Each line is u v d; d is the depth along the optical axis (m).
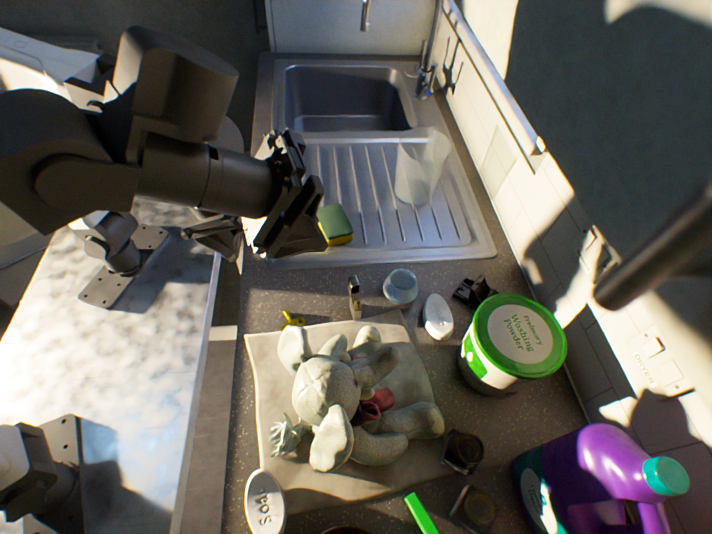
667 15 0.143
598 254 0.594
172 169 0.286
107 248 0.643
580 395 0.673
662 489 0.356
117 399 0.608
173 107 0.258
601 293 0.126
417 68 1.200
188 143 0.298
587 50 0.184
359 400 0.524
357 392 0.480
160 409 0.604
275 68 1.247
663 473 0.359
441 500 0.569
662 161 0.148
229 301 1.766
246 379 0.653
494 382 0.611
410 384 0.667
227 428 1.151
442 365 0.693
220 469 1.087
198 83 0.253
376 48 1.344
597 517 0.455
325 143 1.051
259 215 0.350
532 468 0.529
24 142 0.214
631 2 0.158
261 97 1.151
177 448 0.574
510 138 0.858
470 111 1.059
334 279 0.786
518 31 0.242
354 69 1.306
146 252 0.765
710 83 0.129
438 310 0.730
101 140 0.279
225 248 0.578
